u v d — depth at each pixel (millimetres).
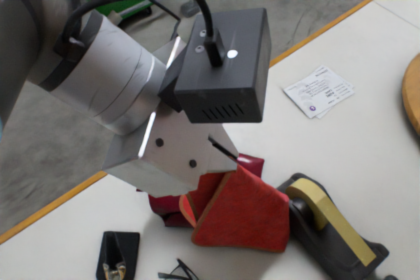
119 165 233
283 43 1940
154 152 225
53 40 190
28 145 1523
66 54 188
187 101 194
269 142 537
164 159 230
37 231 449
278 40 1952
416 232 468
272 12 2084
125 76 217
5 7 147
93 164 1485
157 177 239
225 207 365
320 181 504
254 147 531
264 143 536
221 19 212
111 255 397
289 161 520
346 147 538
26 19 161
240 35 199
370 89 605
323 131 552
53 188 1418
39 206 1375
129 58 219
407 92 565
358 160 526
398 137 552
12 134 1550
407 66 608
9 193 1399
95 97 215
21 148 1513
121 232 445
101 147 1532
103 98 217
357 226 470
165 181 243
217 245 419
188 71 195
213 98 187
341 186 501
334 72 624
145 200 478
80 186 486
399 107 585
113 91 216
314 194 414
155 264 433
